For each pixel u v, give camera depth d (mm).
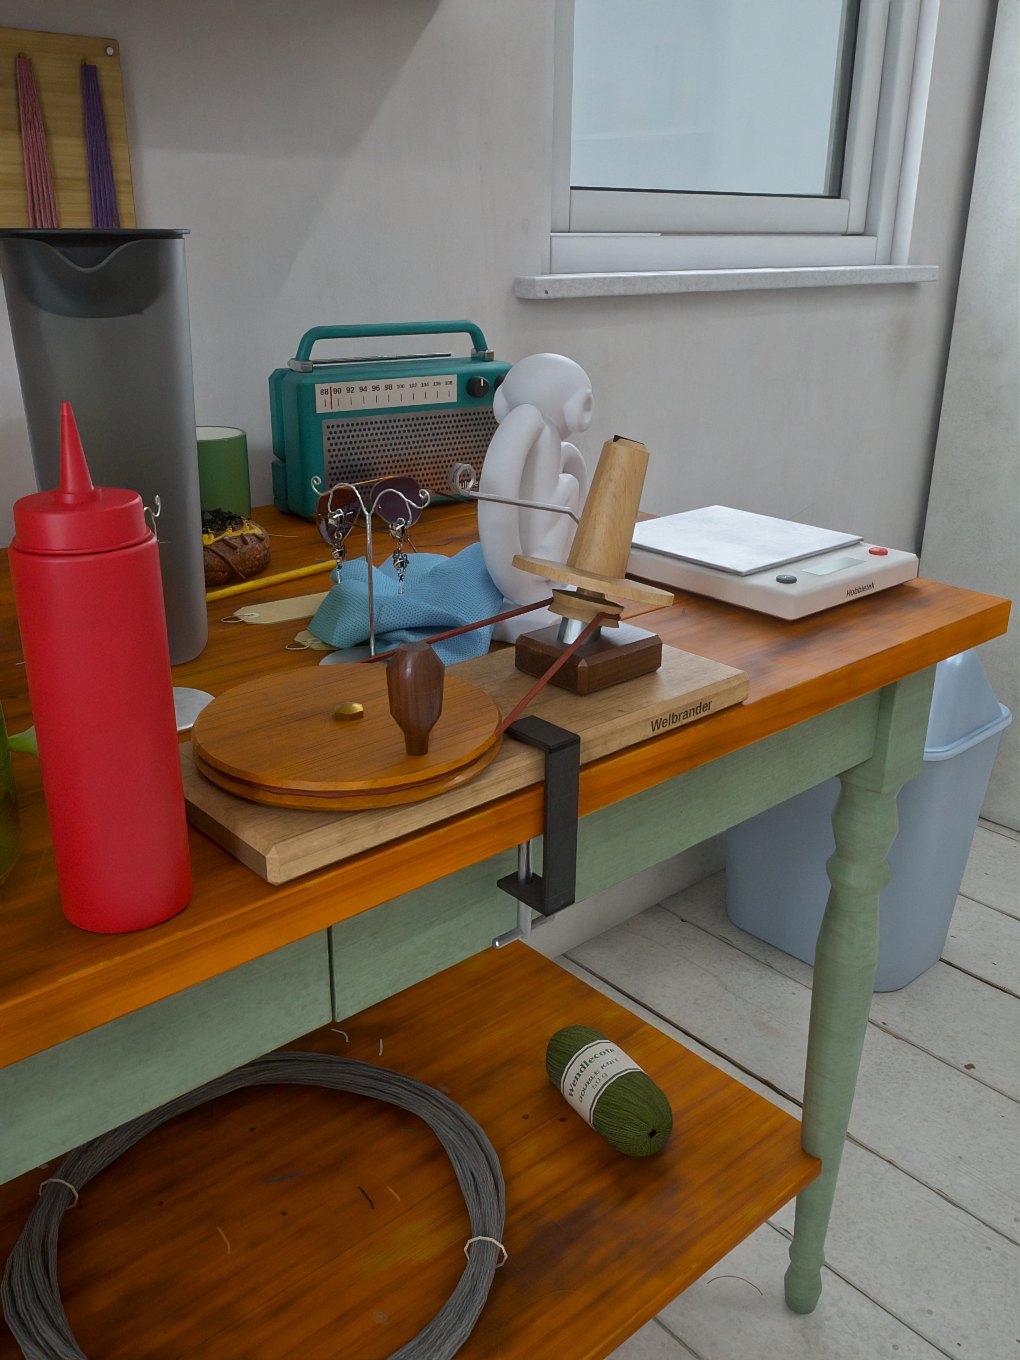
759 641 807
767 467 1766
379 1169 1068
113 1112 531
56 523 412
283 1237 996
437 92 1210
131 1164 1072
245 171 1096
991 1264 1218
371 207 1195
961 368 1970
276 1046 586
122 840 454
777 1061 1511
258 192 1111
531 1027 1259
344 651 770
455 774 541
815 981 1032
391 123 1184
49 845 536
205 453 1004
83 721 435
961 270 1931
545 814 594
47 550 414
